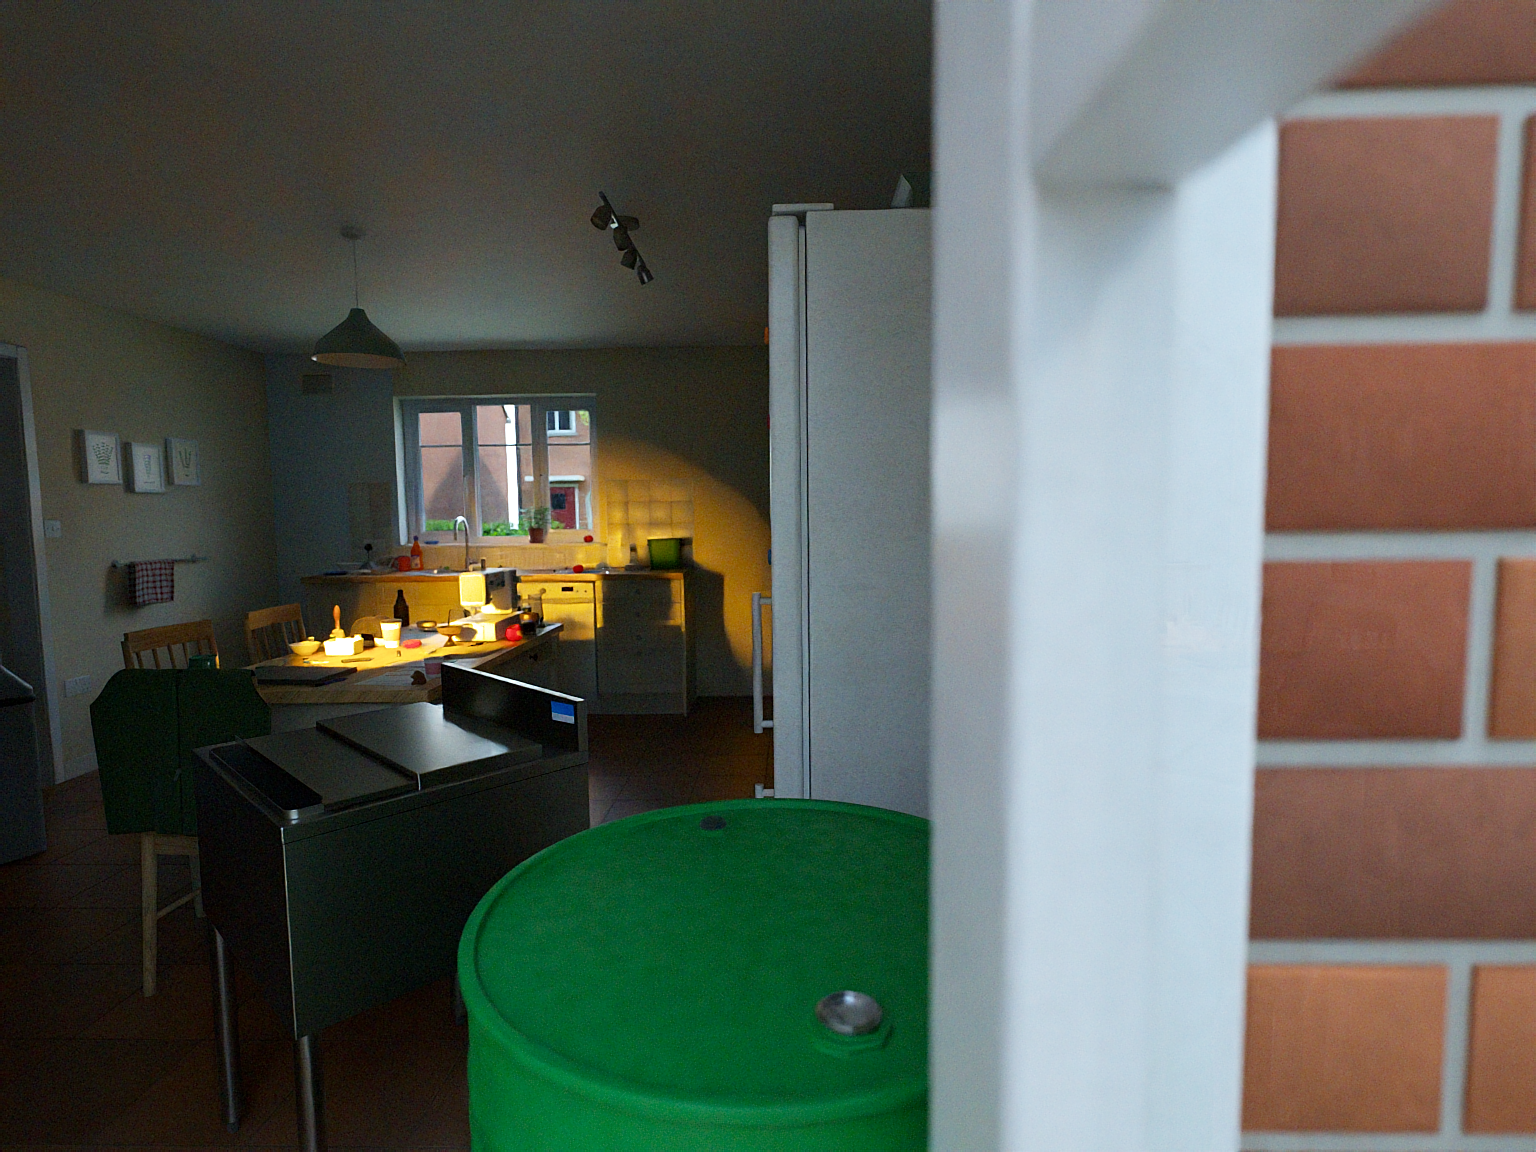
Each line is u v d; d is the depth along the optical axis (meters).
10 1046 1.995
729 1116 0.544
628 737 4.665
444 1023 2.065
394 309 4.408
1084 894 0.194
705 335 5.153
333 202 2.892
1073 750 0.191
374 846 1.323
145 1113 1.765
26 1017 2.110
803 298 1.356
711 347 5.496
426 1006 2.137
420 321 4.689
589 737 4.675
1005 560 0.193
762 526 5.587
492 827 1.470
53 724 3.945
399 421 5.666
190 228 3.135
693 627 5.537
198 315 4.488
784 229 1.336
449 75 2.064
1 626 4.079
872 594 1.382
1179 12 0.117
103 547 4.259
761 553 5.603
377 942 1.334
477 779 1.443
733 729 4.809
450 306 4.358
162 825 2.102
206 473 5.015
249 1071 1.895
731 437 5.542
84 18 1.811
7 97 2.146
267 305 4.293
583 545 5.595
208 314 4.468
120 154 2.490
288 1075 1.880
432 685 2.575
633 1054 0.613
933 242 1.331
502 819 1.484
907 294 1.339
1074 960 0.196
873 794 1.411
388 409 5.587
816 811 1.103
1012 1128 0.200
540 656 3.747
